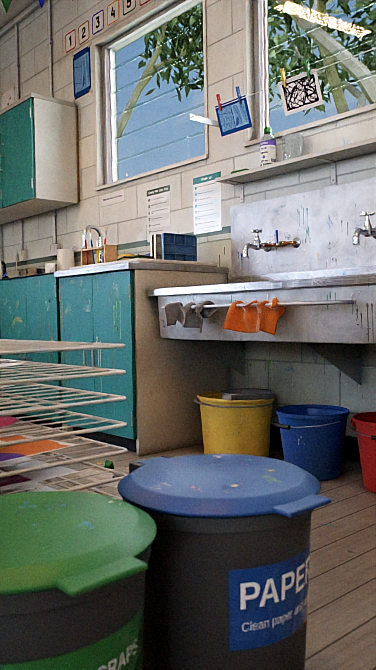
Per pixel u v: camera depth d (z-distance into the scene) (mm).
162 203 3475
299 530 851
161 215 3485
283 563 829
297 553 850
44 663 601
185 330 2602
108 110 3952
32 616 595
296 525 844
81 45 4048
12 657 593
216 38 3121
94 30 3929
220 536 799
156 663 855
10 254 4901
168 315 2518
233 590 805
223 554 801
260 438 2579
